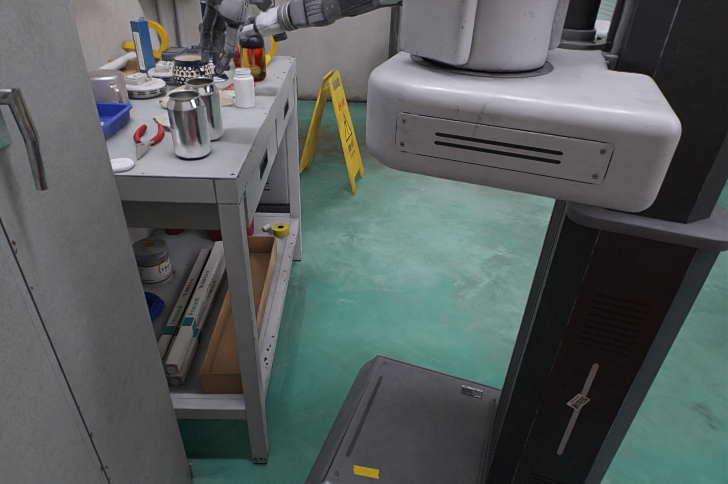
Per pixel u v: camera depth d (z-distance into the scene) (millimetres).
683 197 575
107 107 1065
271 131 1262
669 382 1619
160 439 936
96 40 1427
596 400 736
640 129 386
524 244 2319
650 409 1521
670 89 525
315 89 4137
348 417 1141
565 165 417
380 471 1024
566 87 439
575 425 774
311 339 1719
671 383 1616
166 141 986
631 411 756
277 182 2147
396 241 2293
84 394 657
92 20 1401
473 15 426
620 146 396
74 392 632
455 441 1093
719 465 1365
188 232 1868
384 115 459
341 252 2194
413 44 472
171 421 993
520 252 2258
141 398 843
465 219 2501
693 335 1822
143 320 843
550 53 571
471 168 448
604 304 652
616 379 705
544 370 750
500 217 2535
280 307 1520
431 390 1213
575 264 651
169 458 987
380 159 487
